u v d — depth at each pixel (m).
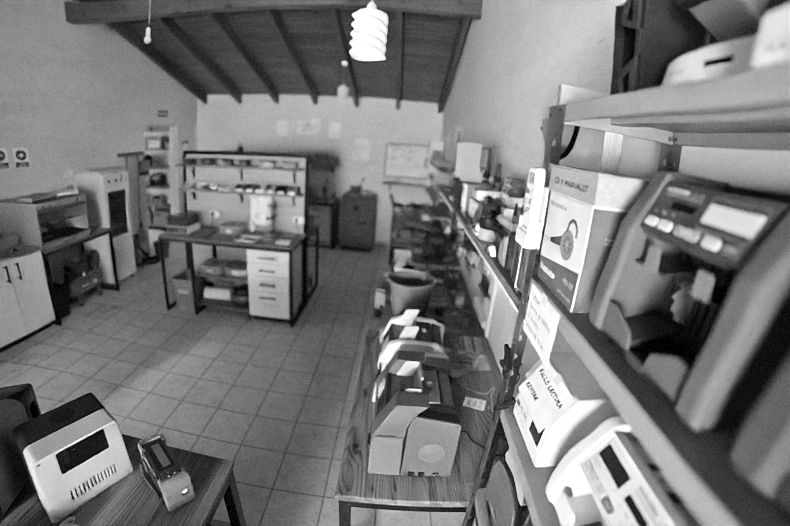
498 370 1.910
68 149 3.467
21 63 2.808
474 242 1.566
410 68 5.110
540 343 0.685
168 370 2.700
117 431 0.838
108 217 3.773
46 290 2.827
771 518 0.227
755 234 0.294
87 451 0.767
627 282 0.499
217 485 0.914
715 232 0.342
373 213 6.229
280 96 6.275
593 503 0.530
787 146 0.442
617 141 0.729
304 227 3.979
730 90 0.262
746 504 0.236
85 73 3.526
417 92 5.909
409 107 6.307
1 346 2.427
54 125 3.231
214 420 2.271
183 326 3.407
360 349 3.420
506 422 0.816
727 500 0.239
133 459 0.931
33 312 2.693
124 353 2.788
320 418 2.465
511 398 0.893
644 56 0.468
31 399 0.836
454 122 4.798
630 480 0.431
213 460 1.002
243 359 3.038
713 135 0.589
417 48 4.544
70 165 3.528
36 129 3.031
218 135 6.457
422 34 4.208
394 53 4.718
